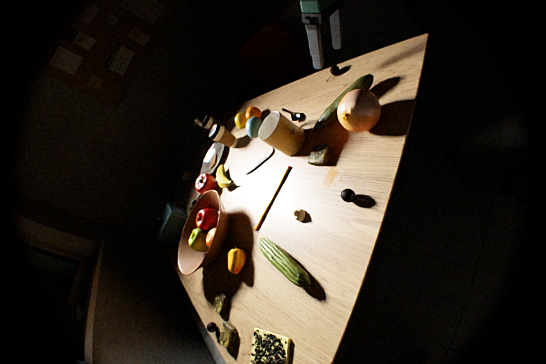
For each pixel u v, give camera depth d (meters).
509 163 0.765
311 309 0.389
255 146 0.802
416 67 0.408
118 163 1.696
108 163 1.657
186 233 0.813
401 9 0.990
